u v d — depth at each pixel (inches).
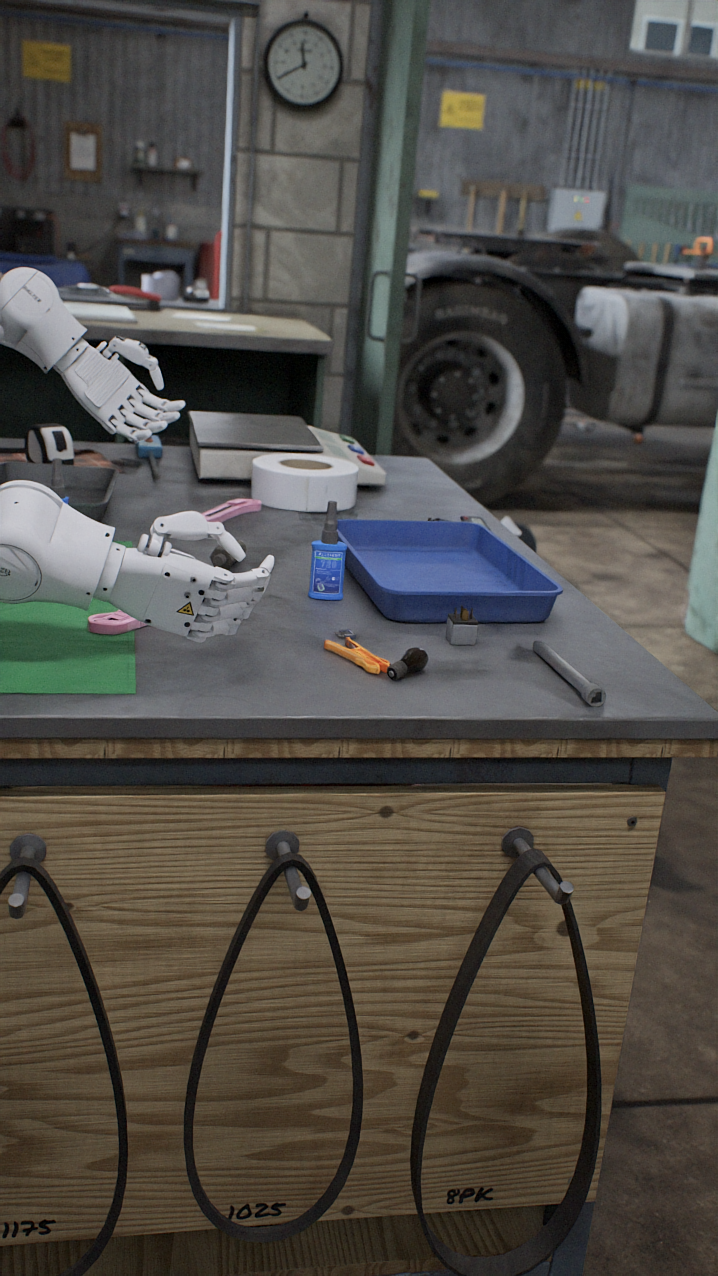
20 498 43.09
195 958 44.56
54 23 440.07
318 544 53.34
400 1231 53.57
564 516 228.02
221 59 453.00
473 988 47.13
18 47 440.64
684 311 223.48
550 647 50.47
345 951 45.57
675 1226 66.69
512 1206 51.14
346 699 43.34
